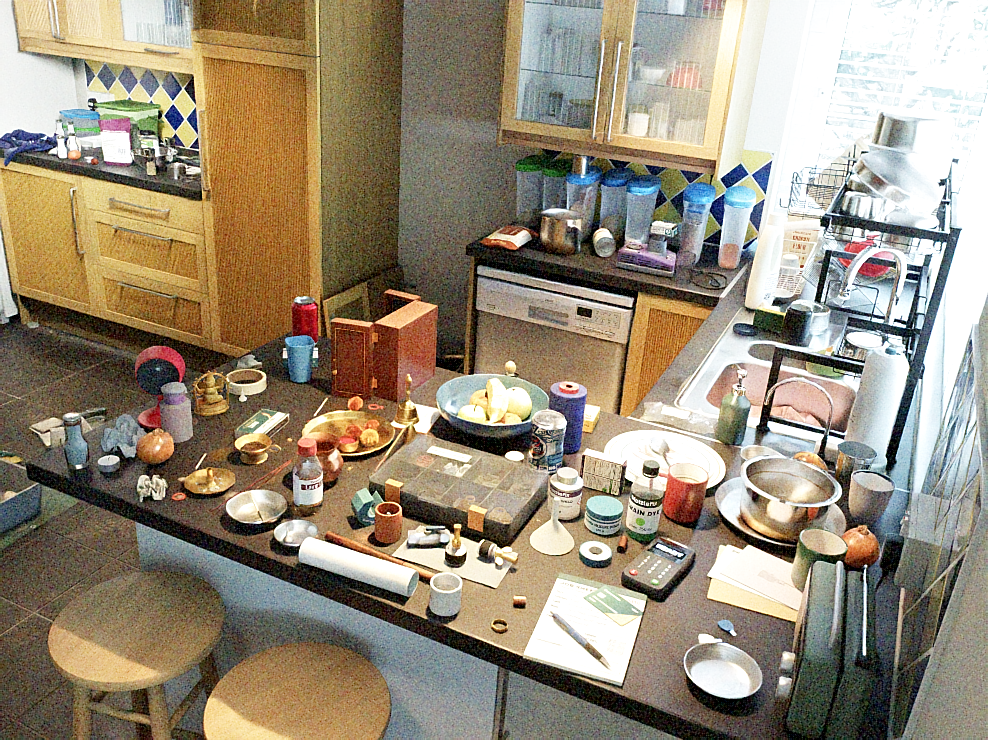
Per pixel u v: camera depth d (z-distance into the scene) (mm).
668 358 3061
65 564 2851
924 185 2019
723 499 1748
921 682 1055
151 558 2009
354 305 3778
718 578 1510
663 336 3043
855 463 1733
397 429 1926
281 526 1542
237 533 1544
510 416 1918
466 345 3403
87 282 4225
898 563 1327
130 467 1715
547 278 3176
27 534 2980
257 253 3707
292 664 1621
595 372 3200
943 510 1265
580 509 1686
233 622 1958
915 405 2220
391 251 4065
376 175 3800
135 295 4117
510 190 3766
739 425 1939
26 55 4318
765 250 2708
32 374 4068
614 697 1264
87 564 2859
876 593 1510
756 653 1354
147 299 4091
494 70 3612
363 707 1538
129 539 2993
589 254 3234
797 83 3235
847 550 1453
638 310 3043
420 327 2060
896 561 1327
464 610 1399
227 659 2015
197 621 1707
